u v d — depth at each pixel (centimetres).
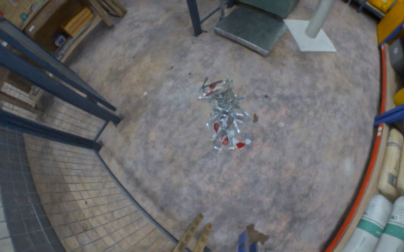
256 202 77.8
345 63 94.6
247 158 86.6
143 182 90.8
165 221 81.2
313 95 91.4
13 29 43.2
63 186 98.0
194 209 81.6
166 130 99.4
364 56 93.4
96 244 78.8
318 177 75.1
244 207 78.0
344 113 83.3
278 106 93.2
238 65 106.9
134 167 94.7
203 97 95.8
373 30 101.5
